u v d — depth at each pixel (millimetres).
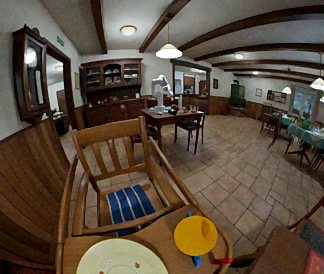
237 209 747
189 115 1372
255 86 4095
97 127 383
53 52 626
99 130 391
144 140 484
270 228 416
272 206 611
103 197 405
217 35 1325
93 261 78
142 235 168
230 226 603
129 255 115
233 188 1016
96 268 68
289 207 481
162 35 1705
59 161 886
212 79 4107
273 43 896
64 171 945
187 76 6486
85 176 343
